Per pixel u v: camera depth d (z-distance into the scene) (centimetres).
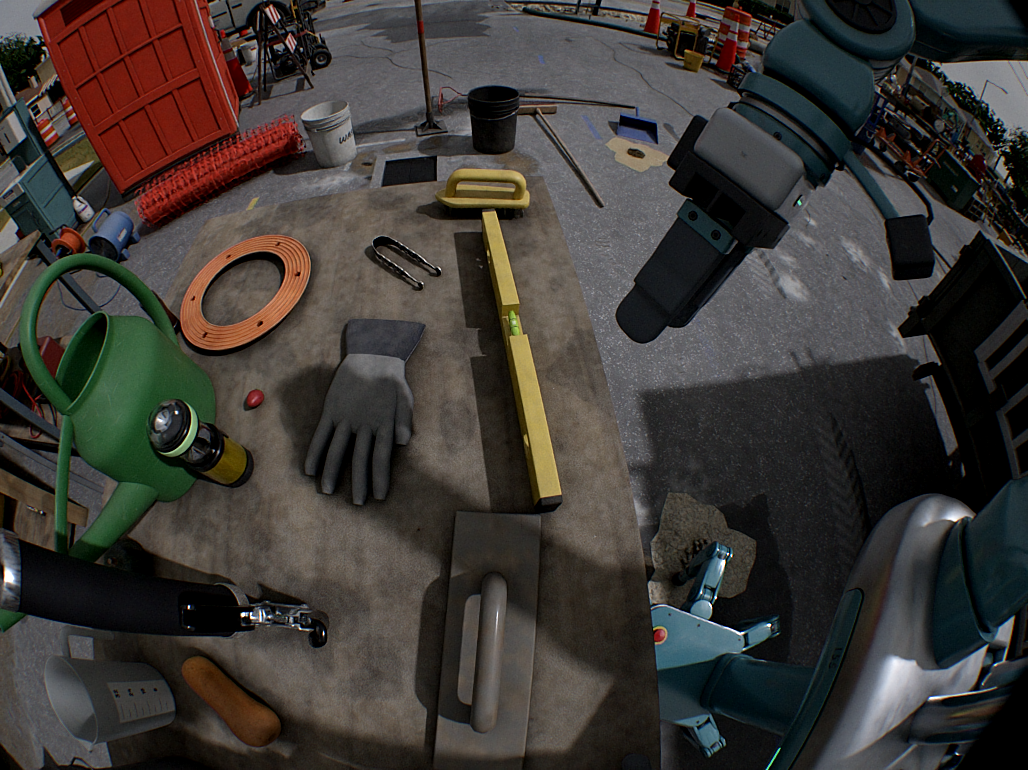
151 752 19.0
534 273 59.3
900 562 16.1
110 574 18.3
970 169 212.4
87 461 28.6
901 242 9.5
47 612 11.1
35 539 83.6
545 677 30.3
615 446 44.0
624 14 658.0
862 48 7.5
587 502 40.7
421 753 25.5
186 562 36.3
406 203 70.4
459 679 29.6
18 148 154.2
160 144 227.3
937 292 65.0
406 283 59.1
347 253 63.5
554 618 33.9
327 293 58.8
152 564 35.5
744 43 410.5
